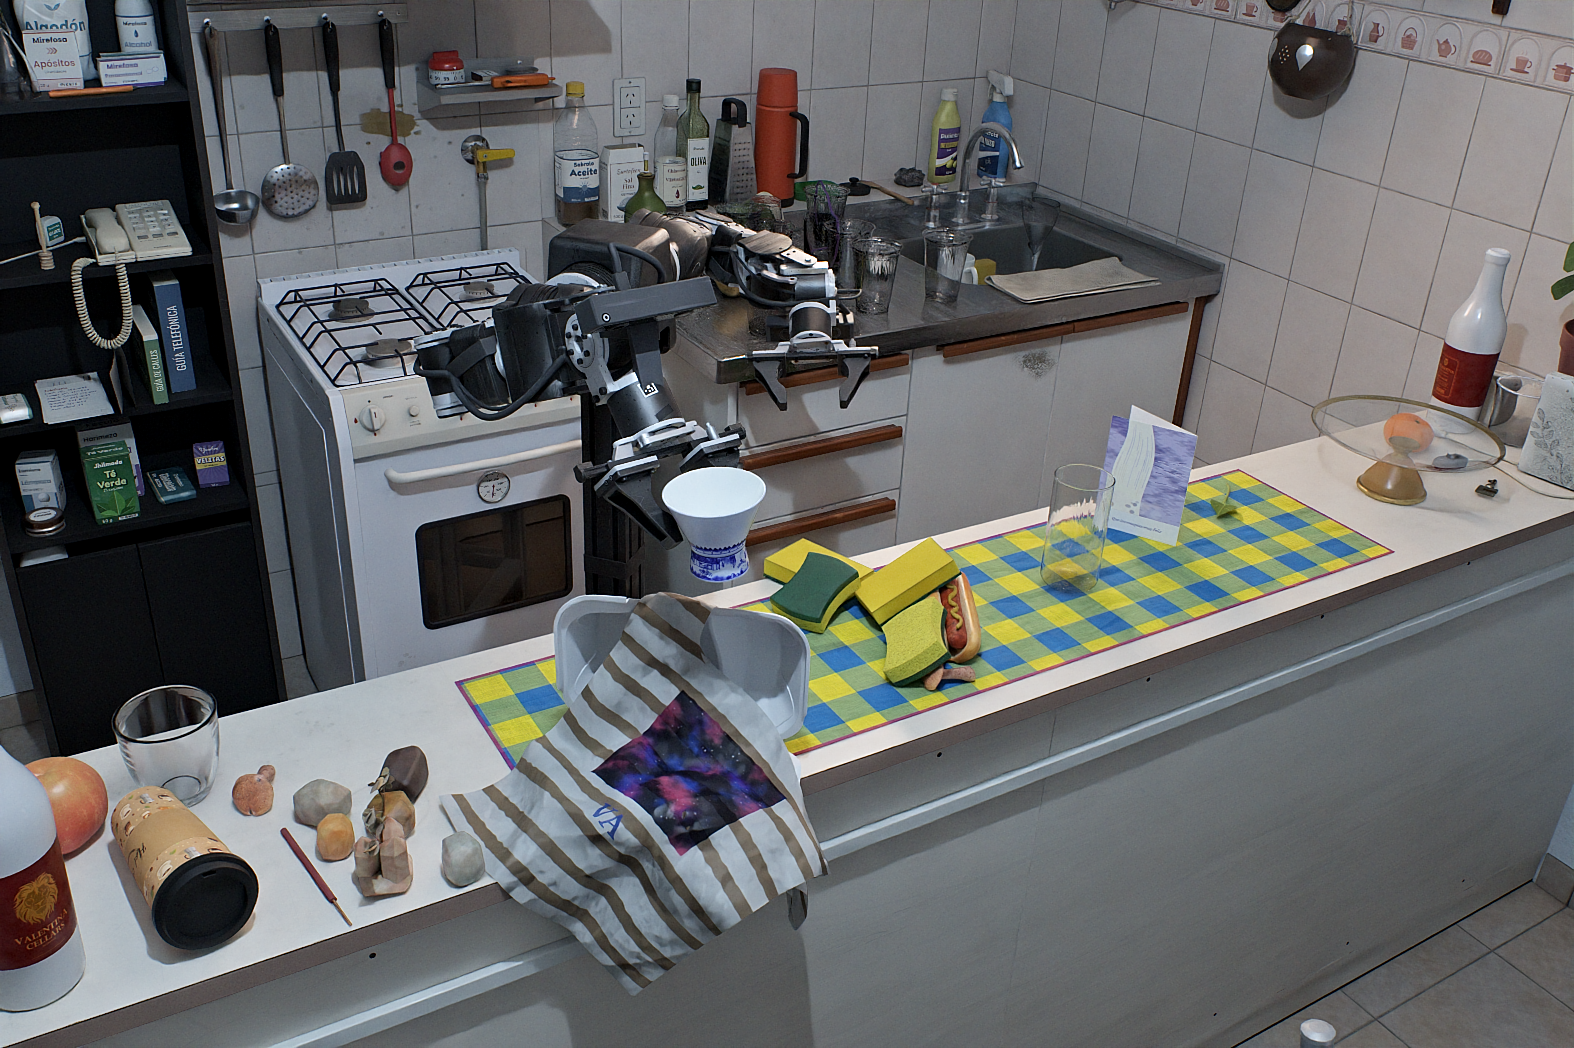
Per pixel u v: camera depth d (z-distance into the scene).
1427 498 1.927
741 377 2.349
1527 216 2.287
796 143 3.113
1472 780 2.190
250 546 2.625
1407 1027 2.217
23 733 2.730
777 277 1.867
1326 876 2.062
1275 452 2.042
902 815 1.460
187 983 1.070
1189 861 1.828
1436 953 2.365
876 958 1.556
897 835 1.480
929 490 2.743
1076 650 1.543
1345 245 2.607
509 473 2.389
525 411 2.335
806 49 3.025
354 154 2.582
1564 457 1.959
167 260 2.331
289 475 2.634
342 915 1.142
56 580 2.461
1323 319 2.685
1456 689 2.023
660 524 1.168
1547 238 2.266
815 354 1.828
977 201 3.242
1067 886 1.699
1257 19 2.671
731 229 1.954
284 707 1.390
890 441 2.633
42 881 1.001
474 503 2.379
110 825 1.224
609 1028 1.373
